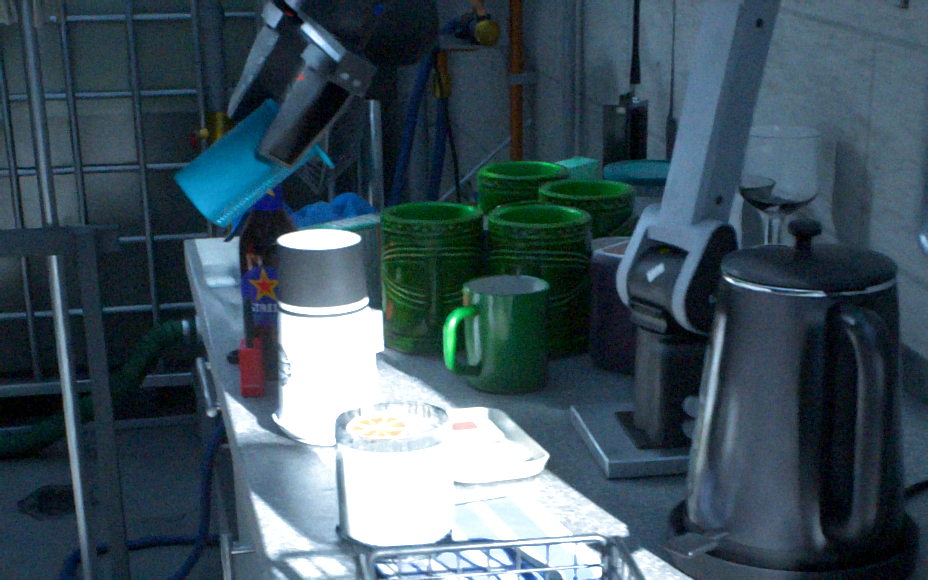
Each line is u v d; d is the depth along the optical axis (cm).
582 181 187.2
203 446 403.0
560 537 111.7
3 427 424.3
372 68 117.0
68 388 279.5
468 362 162.5
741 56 135.6
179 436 426.1
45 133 262.2
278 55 124.9
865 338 108.8
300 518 133.1
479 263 172.5
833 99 173.6
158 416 431.3
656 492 138.4
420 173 364.5
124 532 284.6
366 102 243.4
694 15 211.3
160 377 427.3
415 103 319.2
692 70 139.0
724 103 136.5
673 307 139.6
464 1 340.9
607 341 167.1
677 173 140.5
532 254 167.7
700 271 138.3
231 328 182.3
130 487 393.7
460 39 299.2
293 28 124.0
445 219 176.6
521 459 144.3
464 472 138.7
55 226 268.3
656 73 227.9
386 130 451.0
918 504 136.2
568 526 131.8
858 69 167.2
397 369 169.0
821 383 115.1
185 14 397.2
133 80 398.6
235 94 126.7
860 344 108.9
